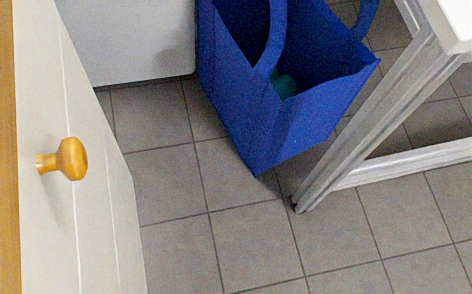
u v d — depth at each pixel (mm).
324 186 844
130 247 730
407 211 1097
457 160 935
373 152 1156
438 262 1051
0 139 182
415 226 1083
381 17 1350
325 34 906
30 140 287
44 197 296
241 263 1007
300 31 1008
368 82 1247
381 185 1119
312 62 1020
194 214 1043
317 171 839
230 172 1096
